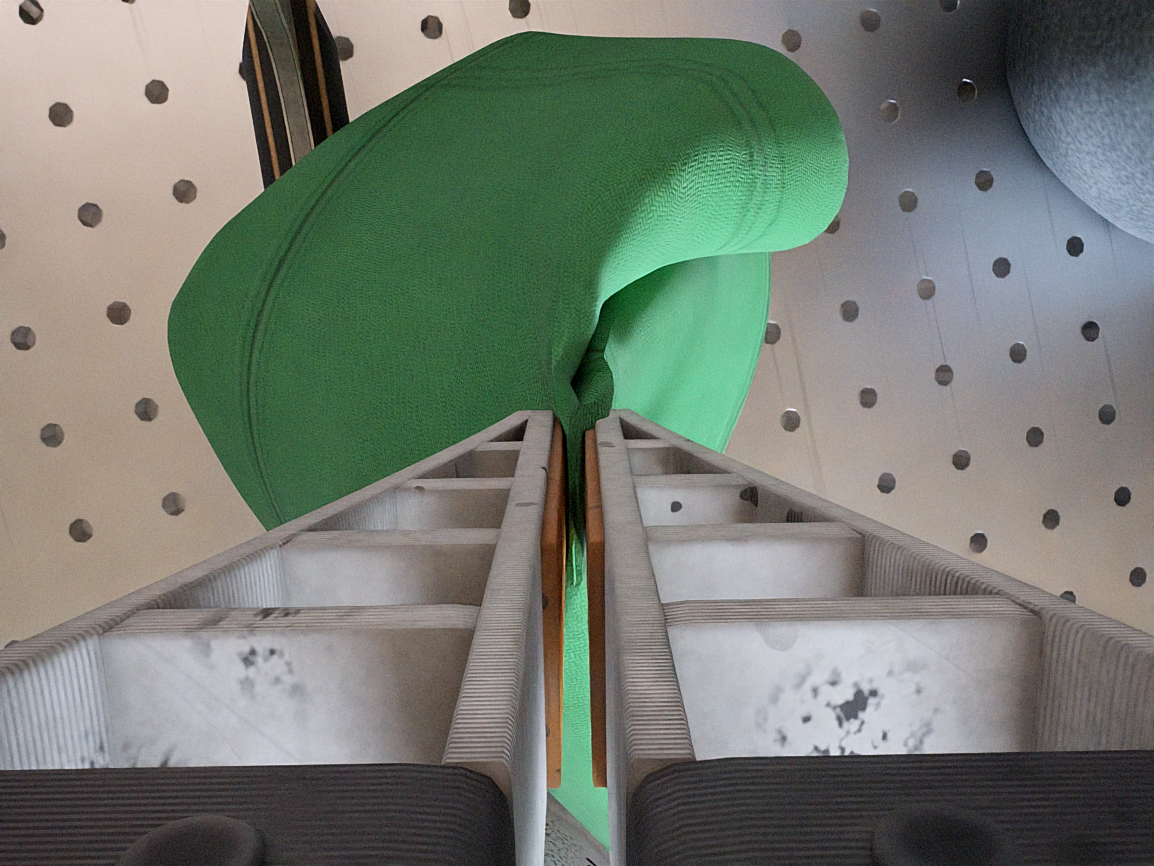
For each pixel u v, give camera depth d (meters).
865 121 0.317
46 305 0.285
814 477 0.322
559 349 0.109
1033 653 0.053
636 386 0.141
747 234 0.149
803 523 0.068
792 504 0.074
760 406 0.318
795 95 0.156
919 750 0.054
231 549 0.065
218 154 0.289
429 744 0.054
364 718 0.053
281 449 0.180
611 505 0.073
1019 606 0.053
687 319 0.172
